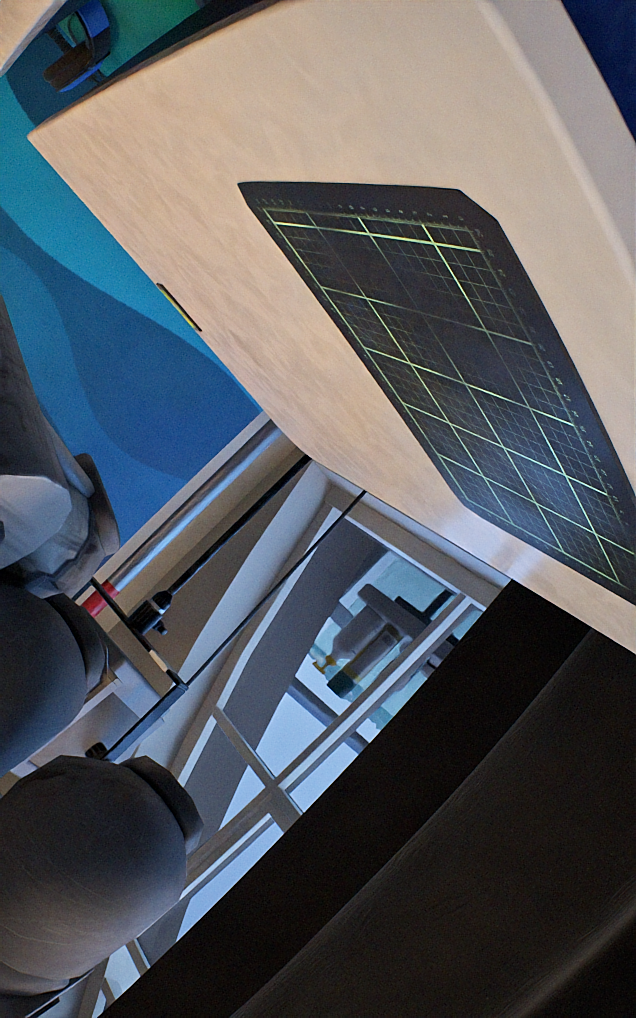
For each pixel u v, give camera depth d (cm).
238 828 151.7
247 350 79.5
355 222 37.8
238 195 46.8
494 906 74.3
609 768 77.0
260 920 107.7
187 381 159.8
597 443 36.4
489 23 20.1
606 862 72.2
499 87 22.2
